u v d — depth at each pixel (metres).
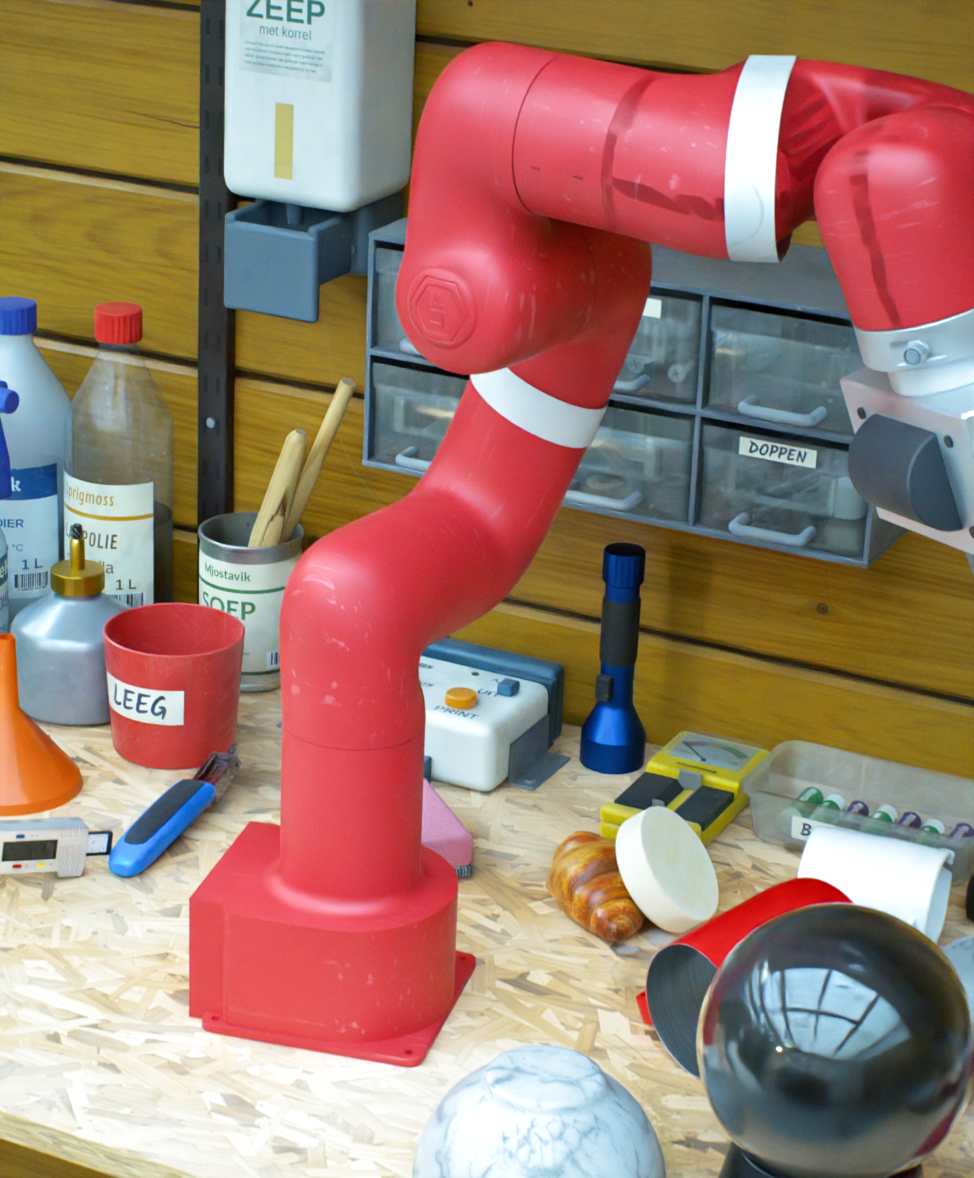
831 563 1.906
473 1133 1.431
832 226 1.296
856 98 1.357
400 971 1.583
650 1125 1.467
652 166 1.332
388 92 1.892
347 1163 1.487
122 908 1.738
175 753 1.918
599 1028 1.628
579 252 1.459
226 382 2.066
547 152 1.365
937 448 1.307
